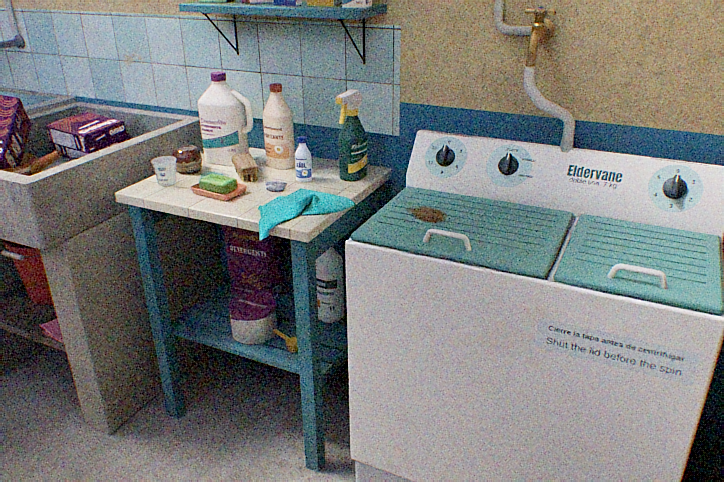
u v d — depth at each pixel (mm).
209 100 1841
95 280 1825
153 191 1727
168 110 2186
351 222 1758
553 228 1434
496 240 1381
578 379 1303
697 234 1396
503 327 1333
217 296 2149
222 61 1997
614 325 1219
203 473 1851
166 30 2046
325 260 1904
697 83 1437
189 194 1703
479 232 1414
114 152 1802
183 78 2095
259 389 2196
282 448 1939
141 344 2052
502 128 1683
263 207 1591
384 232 1426
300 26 1825
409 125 1801
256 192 1710
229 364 2327
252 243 2033
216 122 1859
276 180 1793
